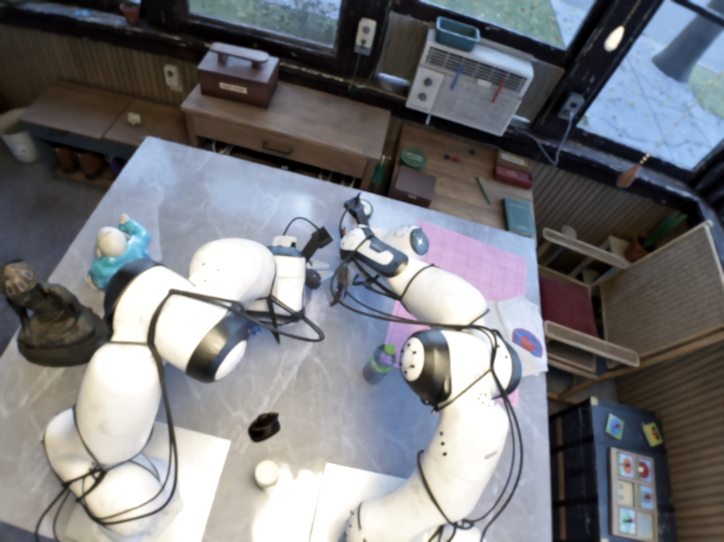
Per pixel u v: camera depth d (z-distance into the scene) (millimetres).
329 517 978
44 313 934
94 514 597
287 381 1152
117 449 544
